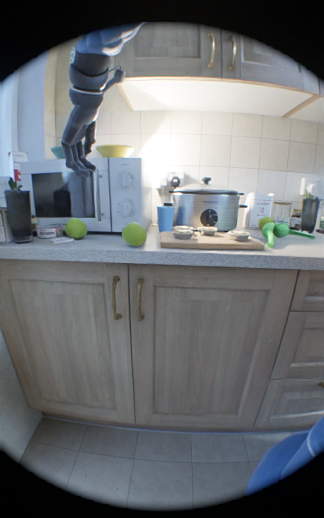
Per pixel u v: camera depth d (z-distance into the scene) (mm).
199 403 777
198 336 679
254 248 590
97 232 822
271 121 949
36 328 710
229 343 681
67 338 714
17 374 793
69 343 720
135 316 667
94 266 622
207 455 833
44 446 824
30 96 869
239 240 620
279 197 1062
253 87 686
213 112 956
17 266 637
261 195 933
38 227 685
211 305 641
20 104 882
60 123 1005
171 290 639
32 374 793
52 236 697
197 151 1019
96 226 756
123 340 699
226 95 775
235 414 799
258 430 911
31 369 786
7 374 751
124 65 652
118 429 945
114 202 726
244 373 724
